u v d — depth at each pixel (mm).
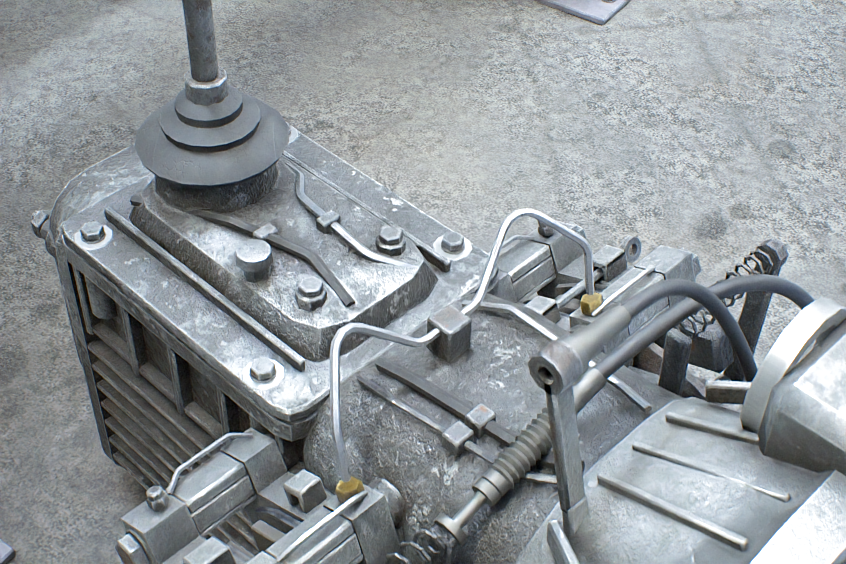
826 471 503
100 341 771
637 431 562
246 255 639
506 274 724
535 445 549
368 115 1264
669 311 587
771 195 1183
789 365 516
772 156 1227
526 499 553
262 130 682
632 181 1195
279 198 694
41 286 1076
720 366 695
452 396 589
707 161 1219
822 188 1192
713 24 1401
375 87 1300
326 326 630
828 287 1093
